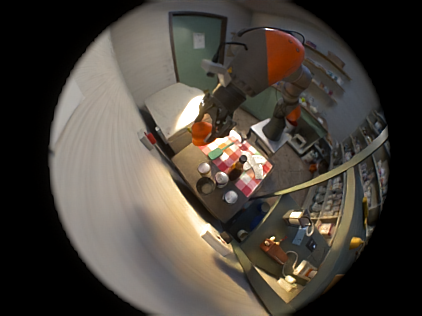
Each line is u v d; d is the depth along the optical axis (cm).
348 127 62.7
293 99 44.8
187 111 78.8
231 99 19.0
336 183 74.4
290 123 149.4
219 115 23.0
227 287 6.9
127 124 27.8
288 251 28.2
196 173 54.6
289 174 147.5
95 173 5.3
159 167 45.7
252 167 56.9
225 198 38.8
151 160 38.7
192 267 8.8
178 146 81.5
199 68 127.3
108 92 13.7
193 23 43.2
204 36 73.7
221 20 49.6
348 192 7.5
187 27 46.7
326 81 60.3
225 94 18.4
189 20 35.4
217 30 69.5
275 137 89.1
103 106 10.5
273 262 26.1
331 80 49.9
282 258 21.7
